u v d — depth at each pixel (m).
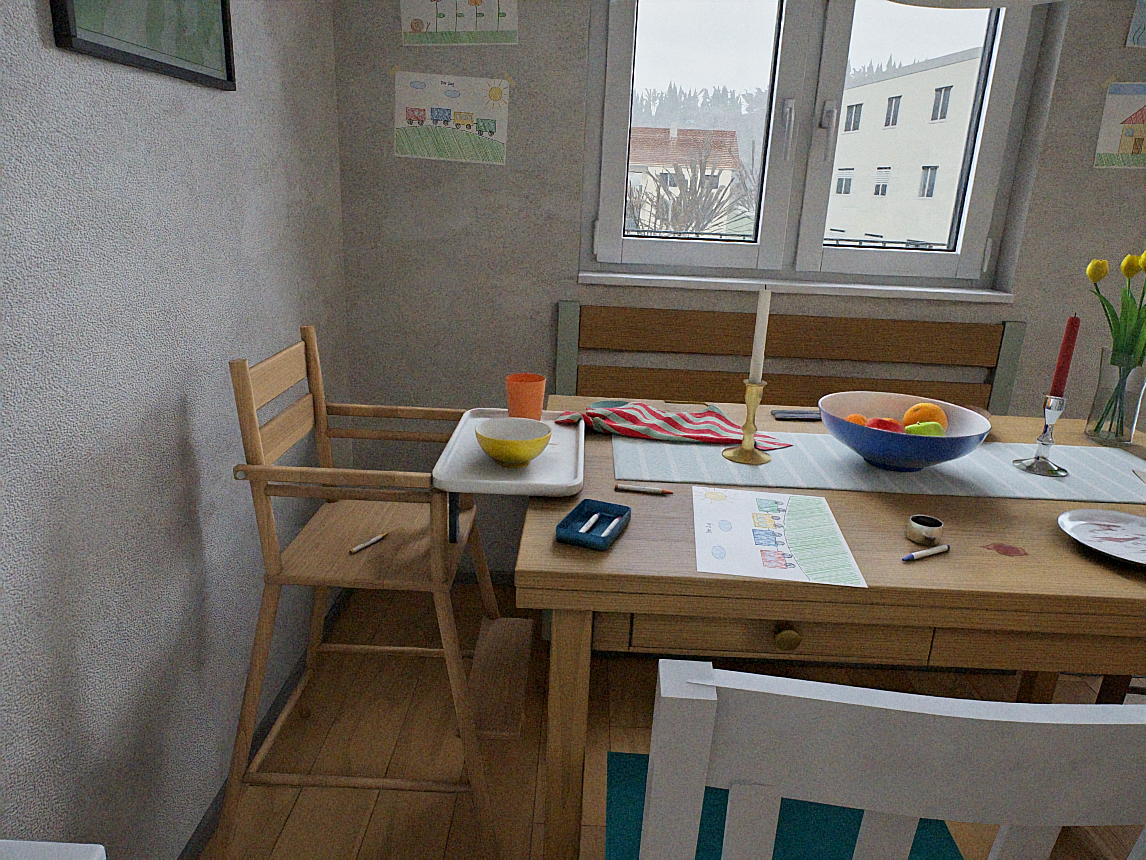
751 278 2.234
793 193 2.185
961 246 2.202
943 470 1.395
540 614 2.291
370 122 2.053
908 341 2.177
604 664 2.066
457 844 1.487
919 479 1.343
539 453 1.265
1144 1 1.939
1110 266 2.133
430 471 2.344
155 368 1.230
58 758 1.038
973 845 1.539
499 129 2.052
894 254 2.211
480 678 1.466
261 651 1.290
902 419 1.513
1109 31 1.961
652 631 1.056
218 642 1.496
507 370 2.247
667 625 1.053
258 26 1.547
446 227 2.130
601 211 2.188
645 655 2.097
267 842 1.472
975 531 1.145
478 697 1.412
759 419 1.660
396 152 2.070
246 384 1.175
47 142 0.962
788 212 2.200
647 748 1.764
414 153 2.071
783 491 1.265
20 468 0.942
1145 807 0.486
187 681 1.381
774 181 2.157
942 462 1.321
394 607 2.293
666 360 2.231
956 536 1.125
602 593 0.982
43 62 0.949
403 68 2.012
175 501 1.311
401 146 2.066
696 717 0.479
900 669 2.097
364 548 1.369
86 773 1.100
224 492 1.492
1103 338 2.193
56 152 0.979
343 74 2.019
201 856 1.435
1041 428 1.689
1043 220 2.100
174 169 1.259
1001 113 2.096
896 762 0.479
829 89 2.085
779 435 1.551
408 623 2.214
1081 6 1.946
